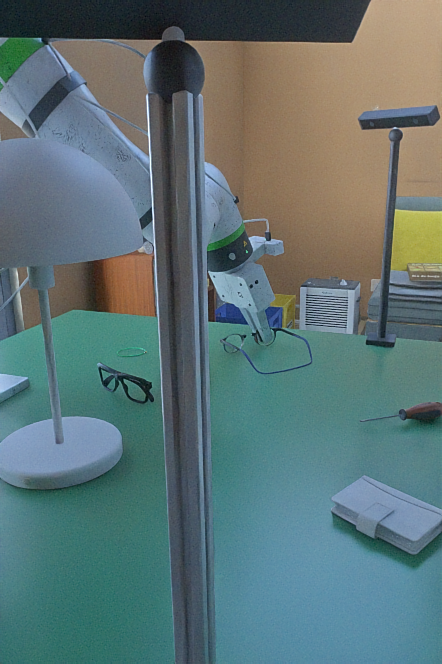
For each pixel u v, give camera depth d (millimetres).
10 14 231
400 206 3505
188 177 258
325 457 780
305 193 3892
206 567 334
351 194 3785
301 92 3717
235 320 2947
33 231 585
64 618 515
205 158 3358
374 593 538
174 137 254
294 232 3995
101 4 232
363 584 549
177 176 259
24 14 232
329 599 531
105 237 627
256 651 477
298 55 3660
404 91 3501
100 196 632
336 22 254
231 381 1048
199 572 321
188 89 249
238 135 3842
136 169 878
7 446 779
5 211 581
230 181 3780
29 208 586
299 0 241
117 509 673
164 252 272
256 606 525
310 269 4029
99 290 2332
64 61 842
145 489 712
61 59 836
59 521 653
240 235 1070
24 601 536
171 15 241
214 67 3358
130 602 532
